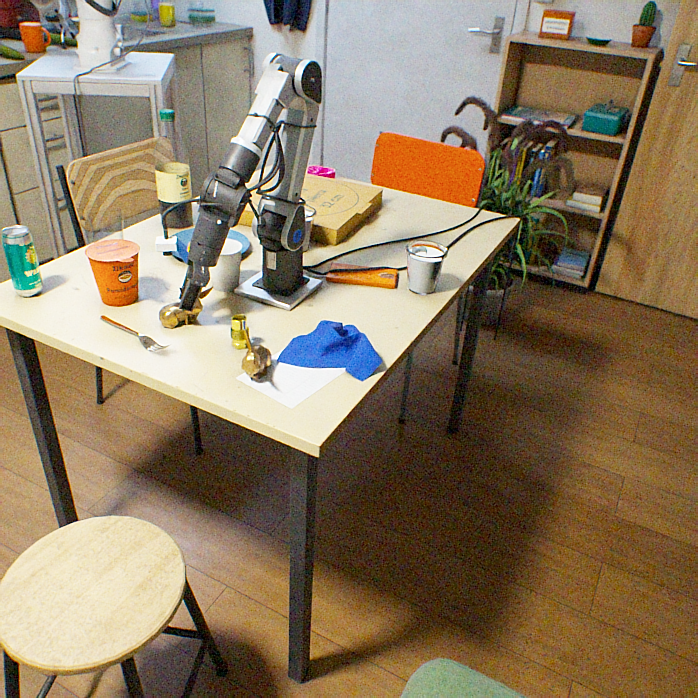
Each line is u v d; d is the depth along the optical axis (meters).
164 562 1.121
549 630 1.574
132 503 1.834
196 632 1.348
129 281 1.257
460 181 2.133
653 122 2.652
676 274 2.874
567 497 1.952
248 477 1.945
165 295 1.327
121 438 2.055
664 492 1.993
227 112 3.550
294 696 1.406
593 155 2.983
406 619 1.577
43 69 2.119
